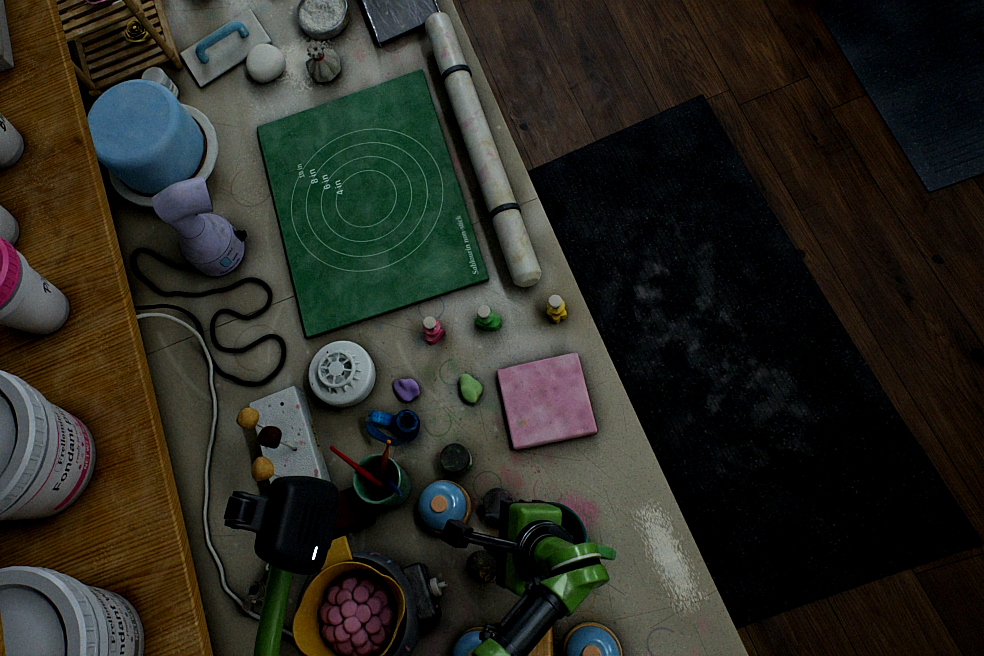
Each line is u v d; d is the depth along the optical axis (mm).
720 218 2204
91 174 949
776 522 1966
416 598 1153
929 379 2003
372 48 1510
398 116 1447
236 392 1362
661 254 2205
